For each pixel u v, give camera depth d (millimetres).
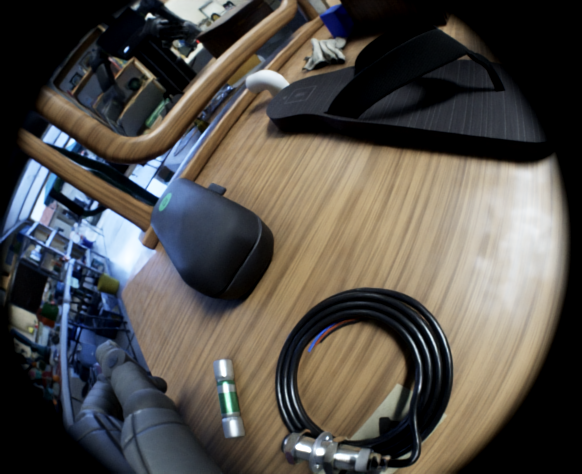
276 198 206
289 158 221
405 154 148
